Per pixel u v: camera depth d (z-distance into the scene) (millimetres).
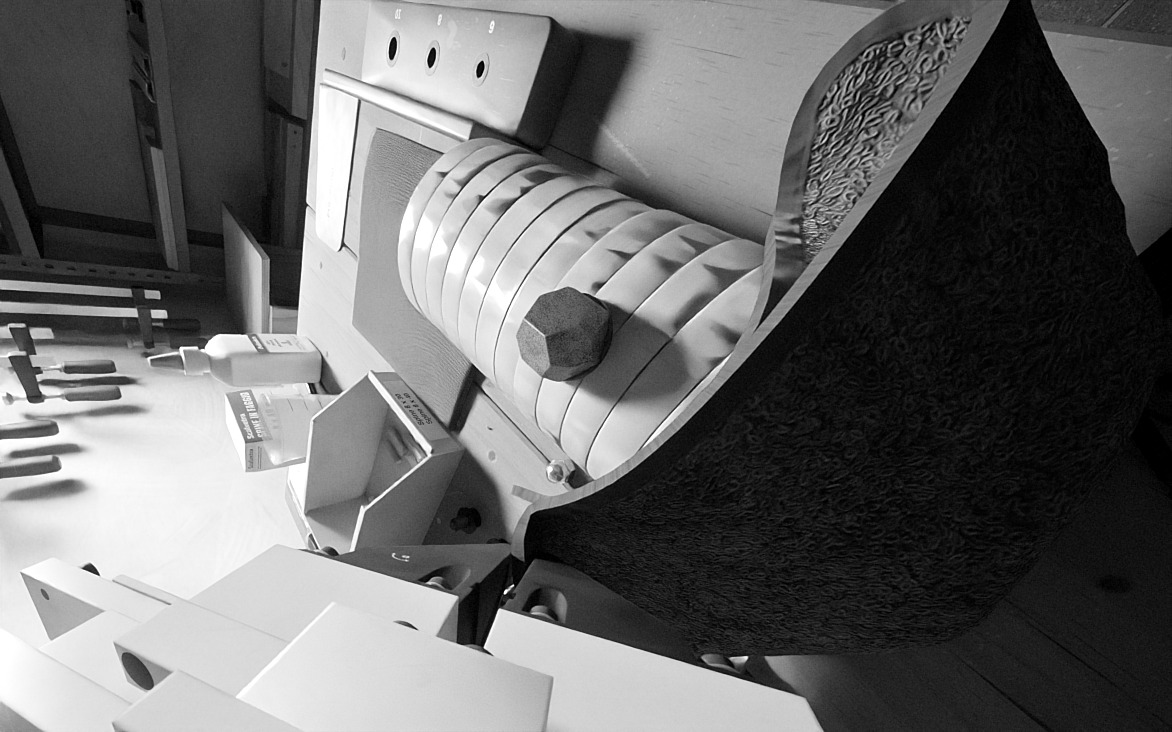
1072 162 61
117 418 791
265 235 1396
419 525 328
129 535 640
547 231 118
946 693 119
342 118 322
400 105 195
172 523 677
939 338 67
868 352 69
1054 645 103
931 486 77
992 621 110
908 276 65
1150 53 80
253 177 1284
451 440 283
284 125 1018
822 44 114
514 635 59
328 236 383
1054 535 76
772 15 121
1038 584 103
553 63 162
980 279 65
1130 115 83
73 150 1037
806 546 90
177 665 51
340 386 436
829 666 141
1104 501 93
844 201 92
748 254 94
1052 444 70
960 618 88
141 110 975
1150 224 83
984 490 75
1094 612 97
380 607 64
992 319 66
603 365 102
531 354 104
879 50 80
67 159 1043
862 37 80
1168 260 77
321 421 320
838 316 67
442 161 149
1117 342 66
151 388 875
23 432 665
